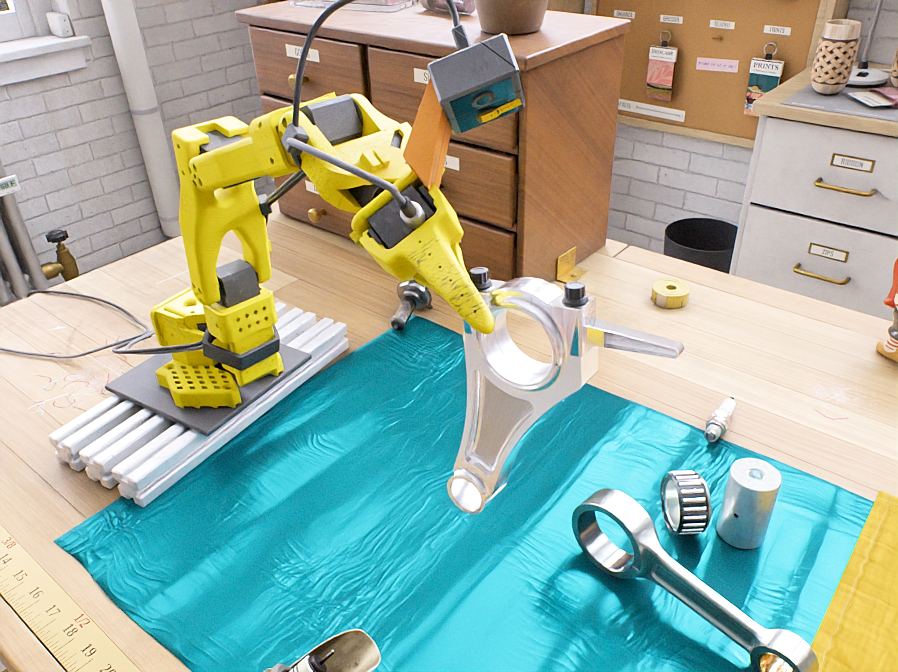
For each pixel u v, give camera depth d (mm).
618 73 878
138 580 567
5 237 2493
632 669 492
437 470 655
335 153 411
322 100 452
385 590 552
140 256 1021
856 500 611
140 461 635
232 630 528
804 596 536
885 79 1895
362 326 855
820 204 1859
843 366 763
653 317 851
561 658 502
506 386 388
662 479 594
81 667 510
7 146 2628
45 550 596
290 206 1088
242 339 637
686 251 2350
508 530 595
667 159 2610
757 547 574
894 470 639
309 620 533
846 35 1752
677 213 2676
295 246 1031
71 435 671
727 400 701
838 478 633
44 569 580
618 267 951
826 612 524
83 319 888
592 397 732
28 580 572
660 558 516
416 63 818
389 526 603
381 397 743
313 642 518
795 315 845
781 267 1992
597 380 756
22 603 555
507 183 809
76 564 583
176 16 2930
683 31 2364
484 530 596
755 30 2229
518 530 595
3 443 706
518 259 858
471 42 780
